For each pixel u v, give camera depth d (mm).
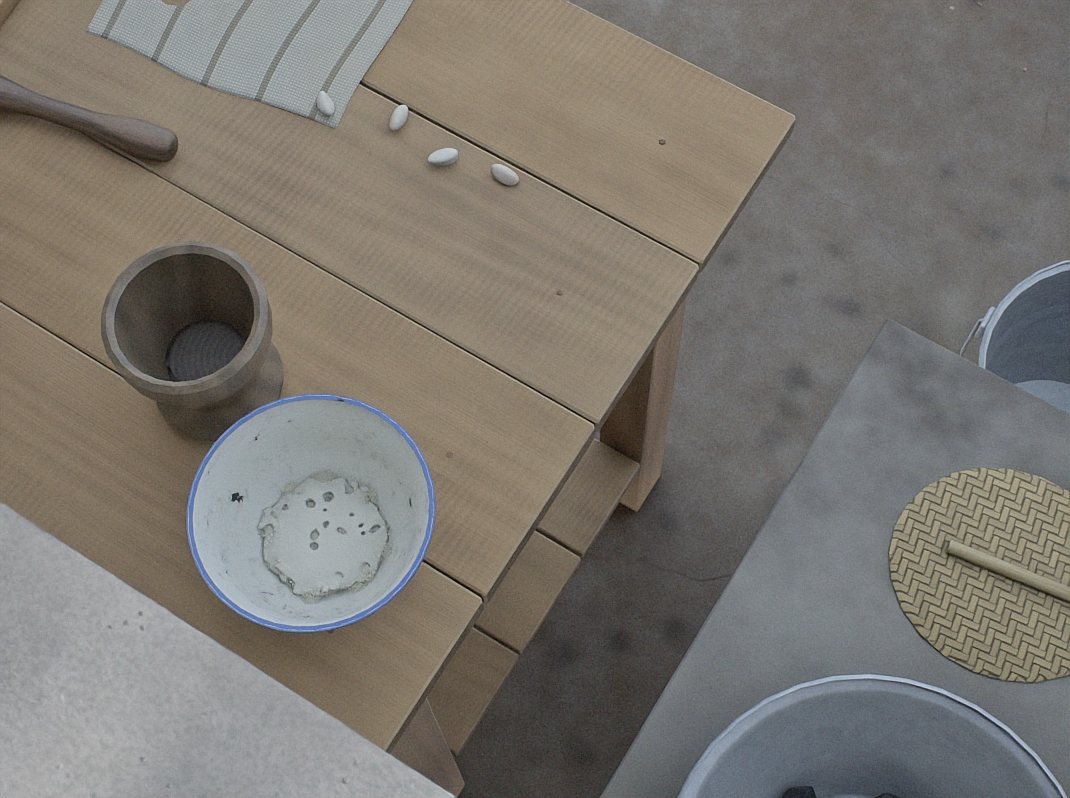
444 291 1225
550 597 1789
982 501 1537
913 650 1490
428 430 1183
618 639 1967
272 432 1132
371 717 1106
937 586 1508
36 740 612
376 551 1137
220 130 1285
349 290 1228
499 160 1265
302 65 1304
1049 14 2276
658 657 1957
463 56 1303
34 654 625
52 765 609
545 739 1925
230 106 1293
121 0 1334
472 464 1172
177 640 625
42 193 1272
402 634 1127
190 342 1162
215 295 1149
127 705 616
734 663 1492
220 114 1290
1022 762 1352
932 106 2228
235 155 1276
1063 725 1459
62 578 636
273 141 1279
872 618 1503
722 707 1478
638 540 2013
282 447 1146
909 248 2148
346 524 1145
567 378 1195
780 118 1270
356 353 1209
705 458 2049
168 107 1295
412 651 1122
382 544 1139
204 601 1142
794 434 2057
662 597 1984
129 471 1181
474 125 1279
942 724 1378
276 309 1225
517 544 1149
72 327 1227
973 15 2280
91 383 1209
